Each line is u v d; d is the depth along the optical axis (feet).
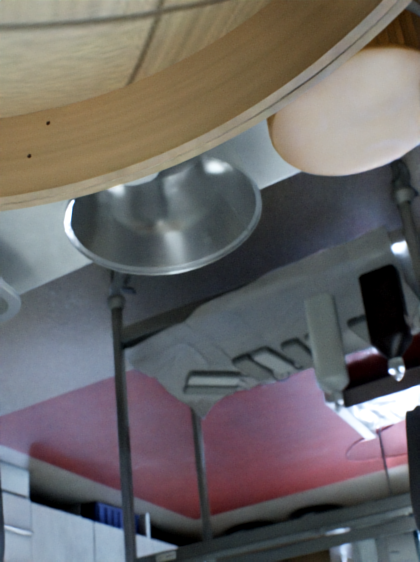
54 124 0.719
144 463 12.119
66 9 0.543
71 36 0.577
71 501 13.355
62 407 9.911
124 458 6.499
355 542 5.522
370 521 5.468
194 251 1.593
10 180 0.701
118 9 0.561
